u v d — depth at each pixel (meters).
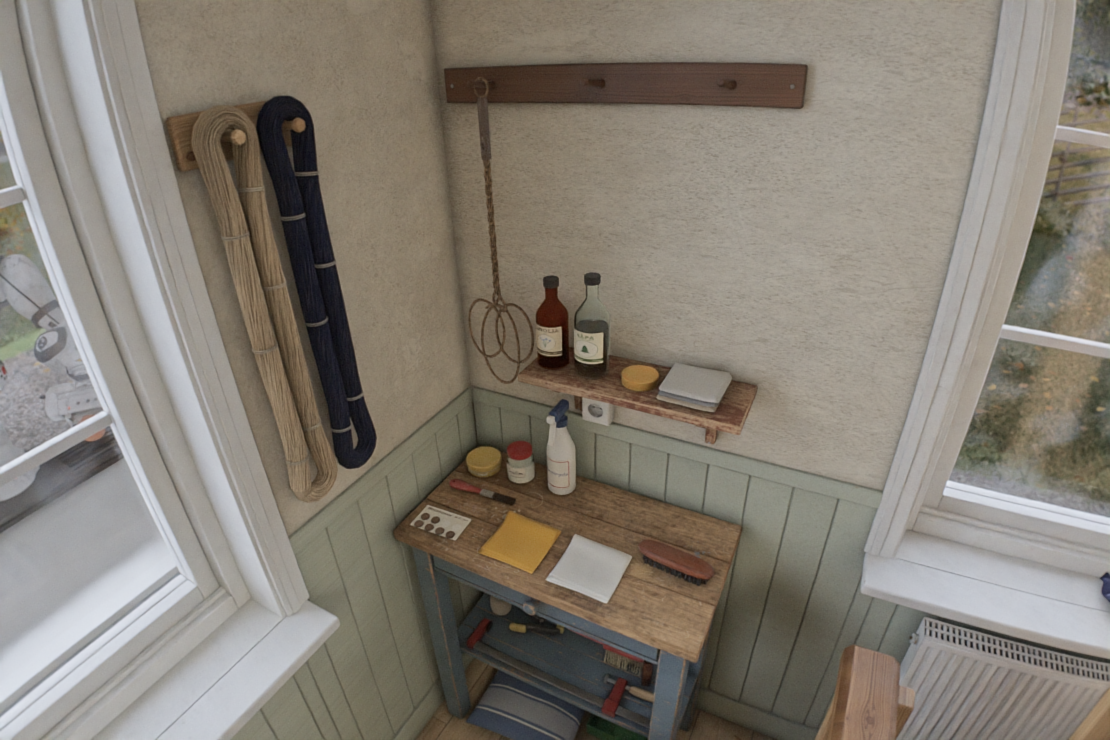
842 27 0.865
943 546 1.234
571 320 1.361
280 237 0.986
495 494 1.481
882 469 1.152
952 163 0.872
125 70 0.693
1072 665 1.049
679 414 1.129
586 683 1.553
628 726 1.442
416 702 1.695
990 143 0.822
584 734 1.712
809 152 0.972
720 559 1.279
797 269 1.068
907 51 0.835
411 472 1.455
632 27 1.018
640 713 1.469
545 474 1.558
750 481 1.320
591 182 1.188
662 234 1.165
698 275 1.166
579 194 1.213
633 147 1.116
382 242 1.207
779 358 1.160
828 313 1.075
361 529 1.328
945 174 0.884
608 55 1.061
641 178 1.135
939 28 0.800
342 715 1.387
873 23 0.841
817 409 1.167
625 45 1.038
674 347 1.263
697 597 1.192
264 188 0.862
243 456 0.989
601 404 1.381
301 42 0.934
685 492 1.422
